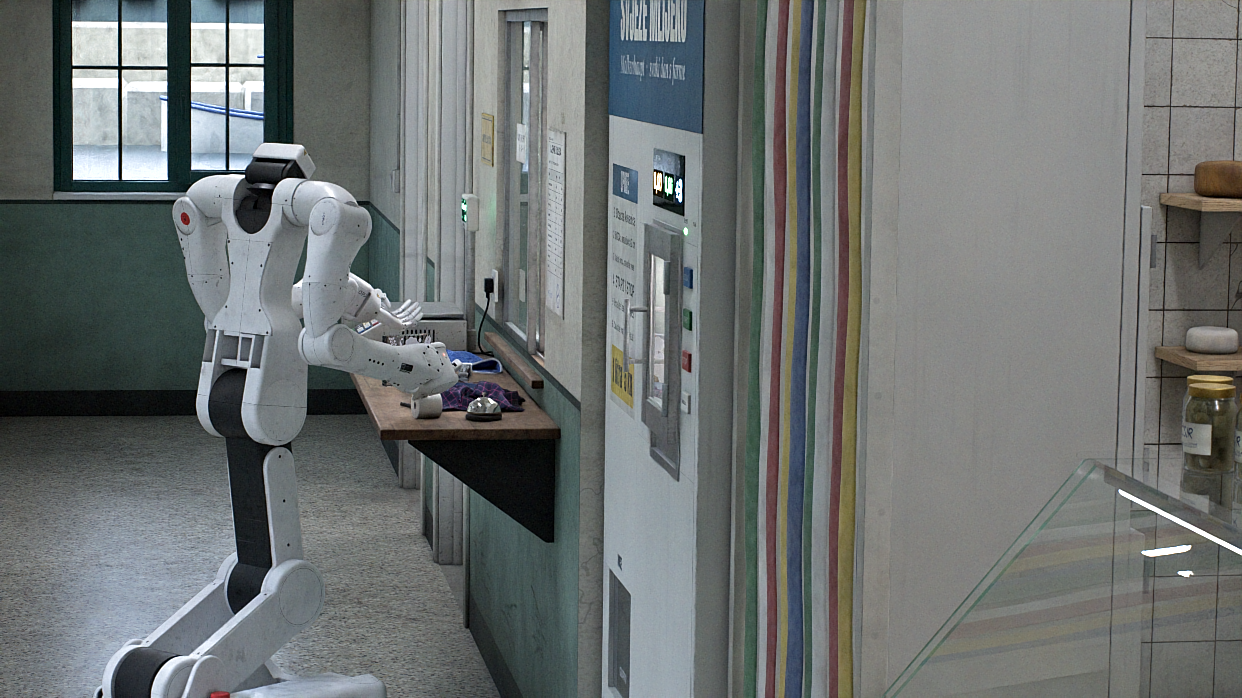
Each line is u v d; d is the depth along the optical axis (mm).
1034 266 5087
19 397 13117
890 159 3995
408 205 11088
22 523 10312
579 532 6181
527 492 6578
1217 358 6094
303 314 6016
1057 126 5065
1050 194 5077
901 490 5096
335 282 5990
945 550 5120
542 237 7280
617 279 5953
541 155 7263
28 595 9011
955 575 5128
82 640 8363
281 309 6184
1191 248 6313
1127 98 5079
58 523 10323
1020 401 5111
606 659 6132
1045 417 5121
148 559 9653
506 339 7571
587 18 6060
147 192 13187
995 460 5116
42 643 8314
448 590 9197
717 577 5062
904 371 5072
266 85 13214
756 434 4907
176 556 9716
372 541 10057
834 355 5049
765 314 4831
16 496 10900
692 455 5079
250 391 6121
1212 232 6229
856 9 4141
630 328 5781
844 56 4241
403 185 11105
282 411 6164
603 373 6151
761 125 4849
